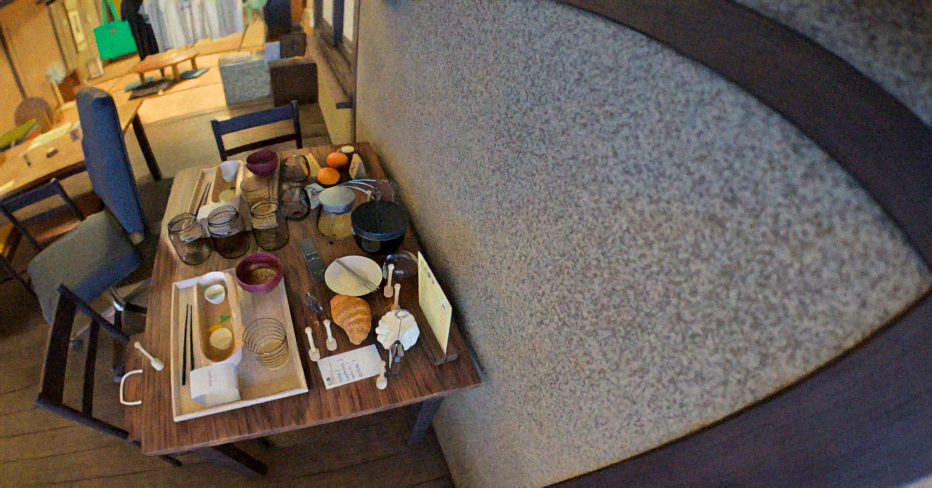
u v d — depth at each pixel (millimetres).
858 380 151
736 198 230
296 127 1467
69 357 1362
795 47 116
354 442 1369
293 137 1505
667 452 358
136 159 2293
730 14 145
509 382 732
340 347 802
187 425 660
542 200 495
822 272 173
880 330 132
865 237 133
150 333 759
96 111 713
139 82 3312
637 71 270
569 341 517
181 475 1194
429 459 1366
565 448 577
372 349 809
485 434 919
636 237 354
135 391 943
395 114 1009
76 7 2653
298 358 753
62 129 1454
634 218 349
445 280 952
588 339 475
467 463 1116
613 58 289
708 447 301
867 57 74
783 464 217
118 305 1371
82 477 1093
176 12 1833
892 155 88
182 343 751
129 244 1128
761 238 219
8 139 1991
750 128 193
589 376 487
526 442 710
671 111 257
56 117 2925
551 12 332
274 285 812
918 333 102
